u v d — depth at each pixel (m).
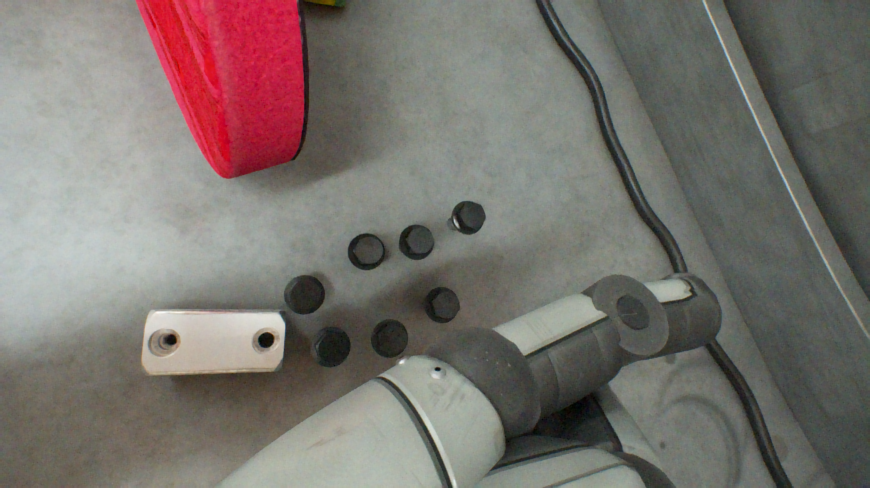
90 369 0.212
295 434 0.069
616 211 0.303
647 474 0.075
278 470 0.063
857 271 0.271
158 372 0.197
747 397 0.307
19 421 0.204
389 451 0.064
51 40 0.223
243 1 0.117
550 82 0.299
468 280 0.268
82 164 0.220
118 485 0.211
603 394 0.104
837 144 0.253
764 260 0.292
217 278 0.230
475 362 0.080
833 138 0.254
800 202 0.265
